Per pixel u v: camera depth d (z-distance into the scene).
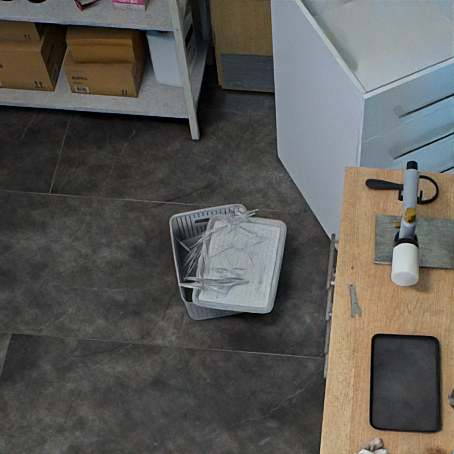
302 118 3.008
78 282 3.211
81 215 3.343
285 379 3.038
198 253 3.265
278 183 3.412
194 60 3.472
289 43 2.817
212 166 3.448
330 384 2.031
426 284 2.151
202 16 3.454
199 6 3.412
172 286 3.204
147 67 3.490
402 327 2.097
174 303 3.172
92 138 3.510
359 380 2.035
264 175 3.429
